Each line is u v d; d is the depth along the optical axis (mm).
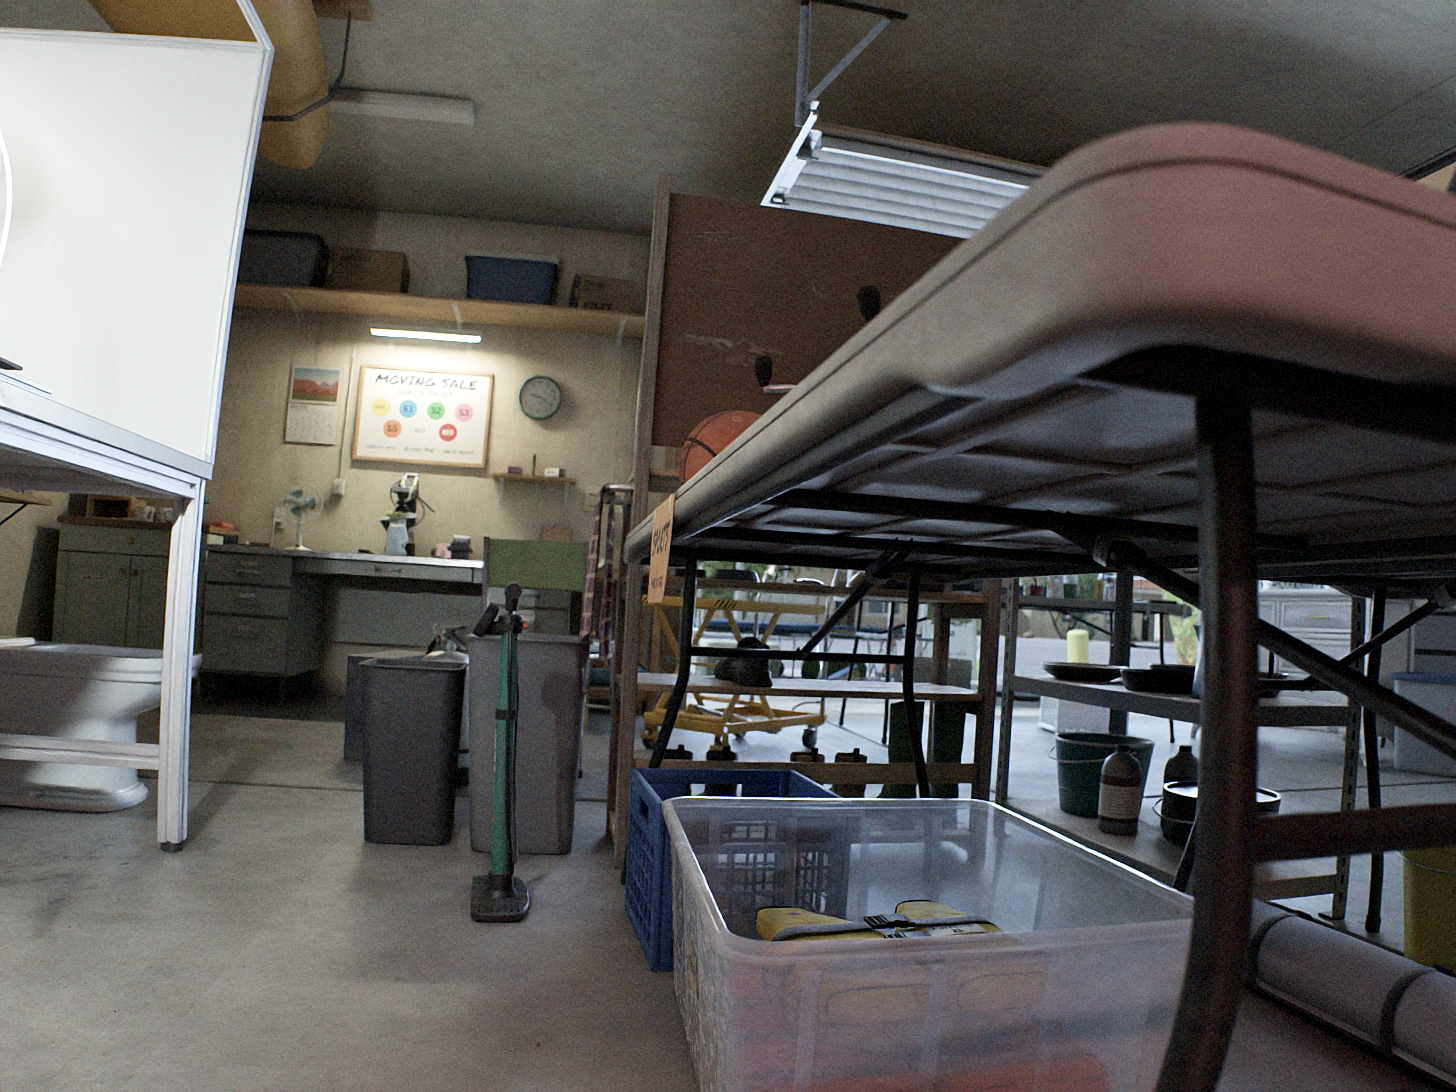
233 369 4779
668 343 2098
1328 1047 1167
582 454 5191
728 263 2135
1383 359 260
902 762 2228
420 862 1936
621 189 4680
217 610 4081
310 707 4284
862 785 2185
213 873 1694
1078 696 2169
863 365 450
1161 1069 349
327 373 4888
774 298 2156
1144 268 246
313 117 3181
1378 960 1169
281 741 3274
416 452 4982
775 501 897
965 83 3490
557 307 4790
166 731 1802
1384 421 395
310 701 4509
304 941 1412
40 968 1166
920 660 7221
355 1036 1111
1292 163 244
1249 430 370
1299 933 1309
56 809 1999
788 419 596
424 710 2069
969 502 981
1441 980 1077
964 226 3849
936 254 2251
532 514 5120
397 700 2056
